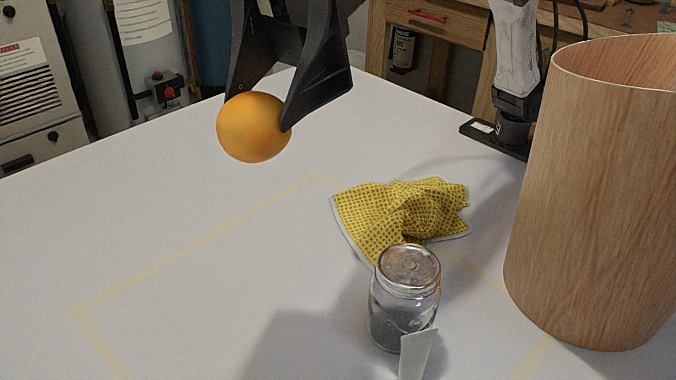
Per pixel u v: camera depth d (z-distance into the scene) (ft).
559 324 1.911
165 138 3.116
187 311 2.033
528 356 1.890
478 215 2.574
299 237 2.411
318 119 3.350
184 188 2.704
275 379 1.795
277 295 2.115
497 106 2.955
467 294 2.141
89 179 2.751
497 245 2.394
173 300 2.077
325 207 2.600
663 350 1.913
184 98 7.395
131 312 2.019
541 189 1.757
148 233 2.407
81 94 5.773
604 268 1.644
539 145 1.748
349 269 2.247
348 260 2.293
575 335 1.894
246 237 2.402
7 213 2.498
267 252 2.323
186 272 2.208
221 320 2.002
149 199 2.620
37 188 2.673
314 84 1.369
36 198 2.603
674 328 2.000
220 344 1.910
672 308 1.753
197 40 8.133
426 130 3.266
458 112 3.479
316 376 1.809
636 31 3.985
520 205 1.981
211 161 2.919
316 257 2.304
